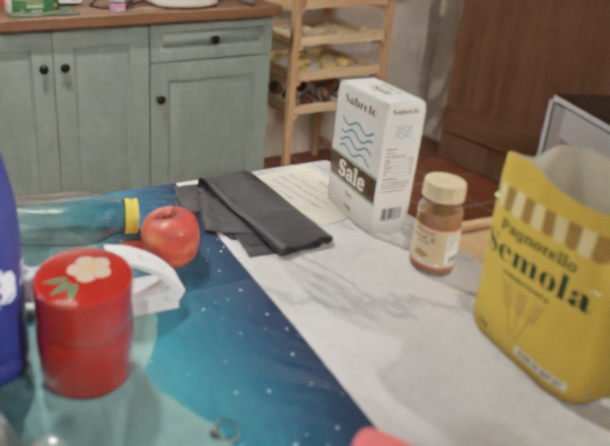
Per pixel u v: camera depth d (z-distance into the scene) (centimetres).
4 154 201.5
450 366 47.3
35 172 208.0
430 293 56.5
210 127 225.3
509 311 47.2
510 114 259.4
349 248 64.2
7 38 189.4
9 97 195.8
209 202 72.0
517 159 45.9
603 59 221.5
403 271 60.1
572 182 48.6
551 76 240.4
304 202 74.4
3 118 197.4
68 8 205.0
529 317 45.2
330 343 50.0
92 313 41.4
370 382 45.8
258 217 67.3
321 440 40.6
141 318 53.0
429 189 57.4
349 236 66.7
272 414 42.8
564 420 42.2
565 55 234.1
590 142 135.6
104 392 44.1
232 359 48.1
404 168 64.7
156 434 41.1
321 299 55.7
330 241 65.1
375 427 41.6
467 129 279.0
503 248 47.4
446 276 59.2
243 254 63.2
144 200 75.1
